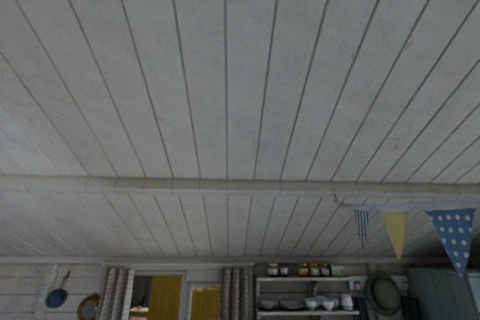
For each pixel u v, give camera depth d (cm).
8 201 112.6
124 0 52.4
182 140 84.7
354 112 76.7
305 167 97.5
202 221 131.5
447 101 74.3
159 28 56.8
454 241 47.3
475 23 57.3
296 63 64.0
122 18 55.0
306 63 64.0
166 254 168.0
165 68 64.4
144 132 81.5
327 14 55.2
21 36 57.6
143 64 63.4
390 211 66.6
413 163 96.9
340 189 102.7
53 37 57.9
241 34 58.2
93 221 129.1
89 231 138.4
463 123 81.2
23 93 69.3
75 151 87.9
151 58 62.2
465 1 53.8
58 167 94.6
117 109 74.3
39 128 79.4
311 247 163.9
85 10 53.7
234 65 64.1
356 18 55.9
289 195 102.9
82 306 158.4
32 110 73.9
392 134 84.5
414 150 91.0
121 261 168.5
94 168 95.4
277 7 53.9
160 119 77.4
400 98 73.1
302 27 57.2
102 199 112.8
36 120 76.8
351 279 159.6
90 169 95.9
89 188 96.2
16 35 57.4
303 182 104.2
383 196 105.0
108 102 72.2
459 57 63.6
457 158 95.0
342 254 174.7
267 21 56.1
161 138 84.2
